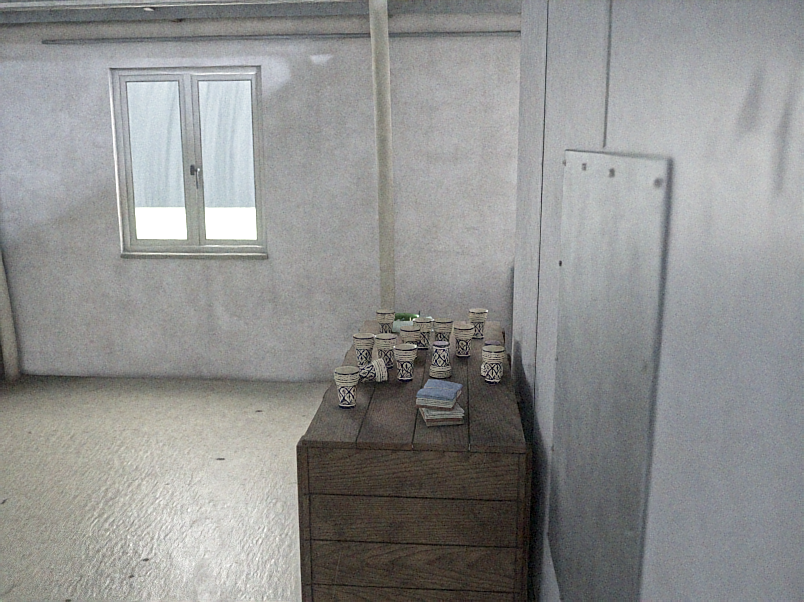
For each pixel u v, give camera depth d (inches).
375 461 82.25
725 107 27.97
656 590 36.47
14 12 157.26
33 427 155.58
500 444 81.01
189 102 175.27
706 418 29.68
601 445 49.64
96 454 142.24
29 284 186.00
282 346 183.89
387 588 85.38
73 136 177.38
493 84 167.22
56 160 178.92
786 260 22.56
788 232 22.44
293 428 155.36
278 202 176.65
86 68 173.81
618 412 44.58
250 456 141.54
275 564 105.25
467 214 173.63
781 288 22.89
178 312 184.28
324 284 179.82
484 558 83.60
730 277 27.28
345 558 85.01
